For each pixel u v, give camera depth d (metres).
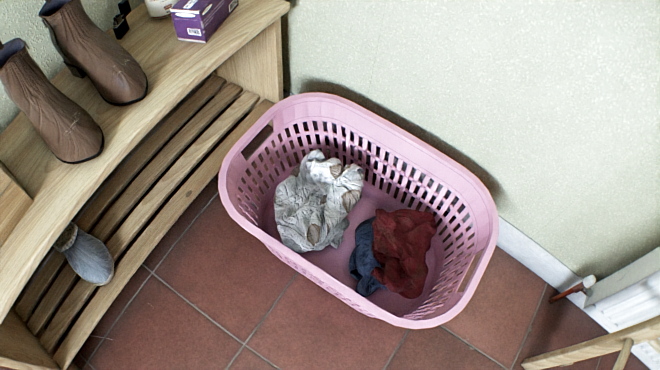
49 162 0.562
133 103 0.595
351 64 0.829
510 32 0.516
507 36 0.527
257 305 0.943
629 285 0.625
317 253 0.988
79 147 0.527
